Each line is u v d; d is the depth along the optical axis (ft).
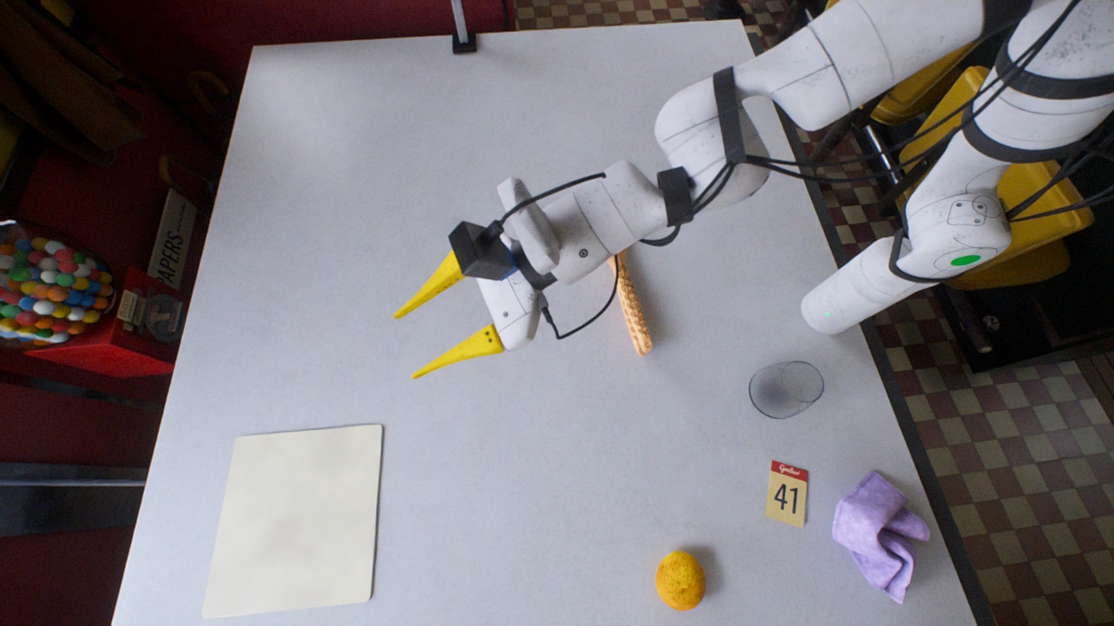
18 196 2.938
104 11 3.521
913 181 3.797
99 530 3.393
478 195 2.975
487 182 3.018
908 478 2.313
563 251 1.222
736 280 2.753
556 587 2.099
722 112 1.046
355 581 2.085
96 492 3.367
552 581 2.108
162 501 2.218
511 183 1.159
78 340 2.637
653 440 2.369
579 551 2.159
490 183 3.015
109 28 3.641
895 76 0.938
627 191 1.161
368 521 2.185
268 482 2.248
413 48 3.521
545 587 2.098
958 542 2.208
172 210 4.111
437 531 2.184
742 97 1.086
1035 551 4.866
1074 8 1.021
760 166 1.104
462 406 2.425
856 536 2.066
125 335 2.745
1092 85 1.069
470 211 2.924
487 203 2.951
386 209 2.920
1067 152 1.266
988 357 5.434
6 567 2.801
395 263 2.764
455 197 2.966
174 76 4.089
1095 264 4.307
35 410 2.916
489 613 2.055
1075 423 5.420
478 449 2.338
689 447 2.358
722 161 1.097
